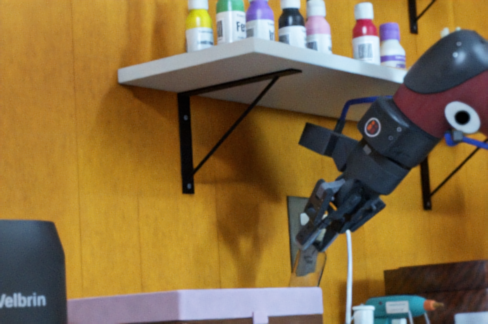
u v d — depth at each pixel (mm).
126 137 1551
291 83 1613
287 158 1805
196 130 1656
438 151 2143
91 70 1518
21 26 1439
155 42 1615
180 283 1594
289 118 1821
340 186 1585
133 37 1583
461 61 1503
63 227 1451
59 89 1473
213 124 1685
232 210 1693
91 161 1499
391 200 2007
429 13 2179
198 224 1635
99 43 1535
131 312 1286
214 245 1655
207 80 1562
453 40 1518
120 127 1545
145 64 1520
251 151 1742
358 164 1579
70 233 1458
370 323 1434
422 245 2064
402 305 1666
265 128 1773
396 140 1530
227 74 1532
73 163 1476
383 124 1530
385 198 1994
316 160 1860
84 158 1490
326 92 1690
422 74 1527
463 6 2279
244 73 1531
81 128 1493
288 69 1518
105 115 1527
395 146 1540
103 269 1492
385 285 1820
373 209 1655
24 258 1081
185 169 1622
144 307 1276
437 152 2140
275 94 1684
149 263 1555
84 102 1502
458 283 1740
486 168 2270
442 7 2218
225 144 1699
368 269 1931
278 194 1777
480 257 2211
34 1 1459
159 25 1625
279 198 1778
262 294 1351
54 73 1470
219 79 1560
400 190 2032
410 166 1571
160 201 1584
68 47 1493
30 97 1436
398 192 2027
